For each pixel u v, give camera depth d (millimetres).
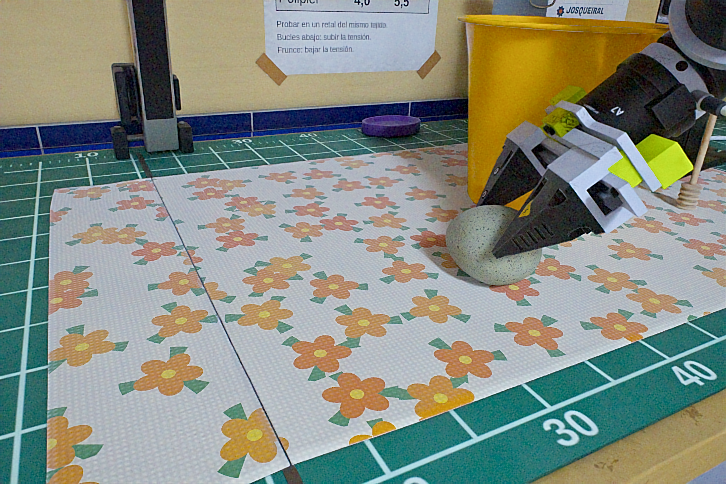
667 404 293
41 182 577
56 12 656
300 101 846
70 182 580
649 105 330
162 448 251
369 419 273
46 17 653
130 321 344
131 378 295
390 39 874
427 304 376
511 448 260
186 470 240
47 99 687
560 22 582
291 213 519
